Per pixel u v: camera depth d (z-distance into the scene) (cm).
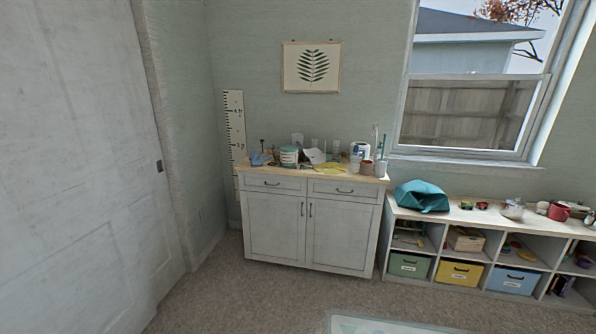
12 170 74.8
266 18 159.2
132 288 123.4
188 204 163.3
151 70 124.9
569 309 148.3
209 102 179.9
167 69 134.6
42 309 85.5
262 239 168.7
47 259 86.2
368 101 164.2
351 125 172.3
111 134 109.7
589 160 149.9
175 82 141.8
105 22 103.5
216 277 170.6
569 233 130.9
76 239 94.6
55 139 85.3
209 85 178.2
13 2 72.4
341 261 161.2
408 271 164.0
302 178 144.4
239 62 173.0
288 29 158.7
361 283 167.0
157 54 124.8
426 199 159.1
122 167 117.2
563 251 135.6
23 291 79.8
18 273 78.0
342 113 170.6
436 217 144.1
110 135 109.3
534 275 146.1
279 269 178.4
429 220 145.5
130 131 119.5
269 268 179.3
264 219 162.2
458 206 155.2
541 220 142.8
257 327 136.4
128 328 122.9
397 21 144.9
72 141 91.2
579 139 147.1
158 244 144.8
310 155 160.3
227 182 212.3
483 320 142.6
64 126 87.7
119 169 115.7
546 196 162.3
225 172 209.0
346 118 171.3
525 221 141.5
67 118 89.0
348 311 146.2
